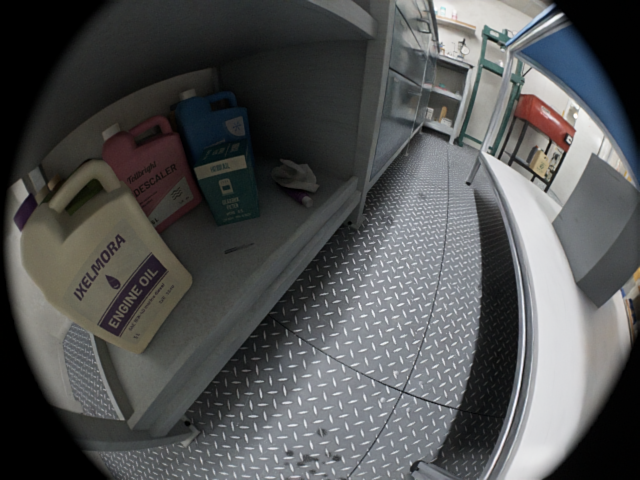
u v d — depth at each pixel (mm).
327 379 288
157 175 276
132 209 134
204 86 453
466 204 711
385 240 534
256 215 381
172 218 354
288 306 389
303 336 346
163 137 250
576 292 137
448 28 820
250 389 260
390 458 163
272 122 489
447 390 251
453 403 226
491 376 245
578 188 171
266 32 171
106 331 100
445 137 1635
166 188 309
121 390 96
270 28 155
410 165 920
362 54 252
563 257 211
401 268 469
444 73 1272
